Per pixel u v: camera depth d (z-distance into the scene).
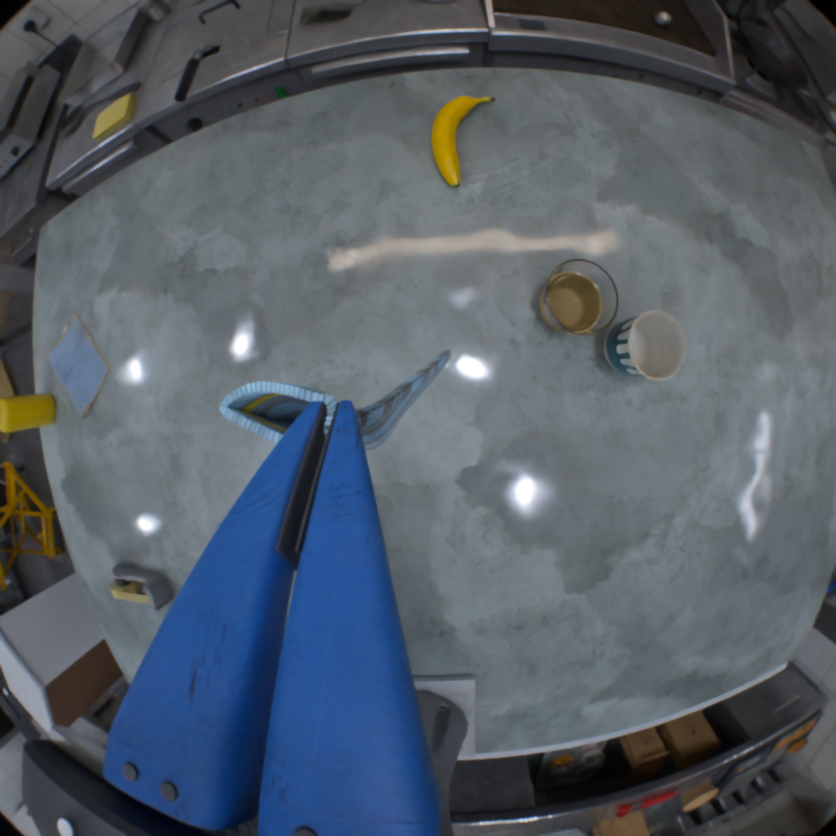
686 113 0.362
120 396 0.499
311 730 0.051
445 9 0.392
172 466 0.505
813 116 0.328
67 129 0.460
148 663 0.057
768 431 0.423
